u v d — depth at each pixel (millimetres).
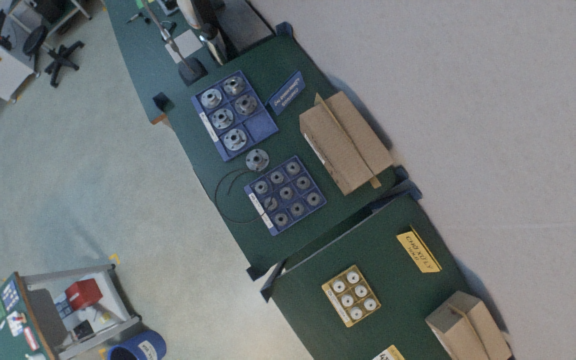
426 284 564
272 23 773
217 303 1459
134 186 1590
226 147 623
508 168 294
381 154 517
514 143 264
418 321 549
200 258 1507
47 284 1460
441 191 488
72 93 1739
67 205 1570
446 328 460
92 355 1373
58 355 718
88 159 1629
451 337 449
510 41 194
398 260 575
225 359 1396
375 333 546
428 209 584
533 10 149
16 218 1551
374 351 538
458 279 564
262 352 1405
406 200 600
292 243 585
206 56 799
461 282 563
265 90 653
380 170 512
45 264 1488
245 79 651
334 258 578
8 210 1564
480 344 444
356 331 548
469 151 351
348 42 472
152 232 1536
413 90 392
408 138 493
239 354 1403
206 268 1497
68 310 1273
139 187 1588
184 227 1541
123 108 1695
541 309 334
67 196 1582
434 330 516
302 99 647
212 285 1479
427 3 257
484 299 536
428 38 295
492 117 276
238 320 1441
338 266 575
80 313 1283
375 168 513
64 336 978
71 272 1101
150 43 818
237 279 1485
